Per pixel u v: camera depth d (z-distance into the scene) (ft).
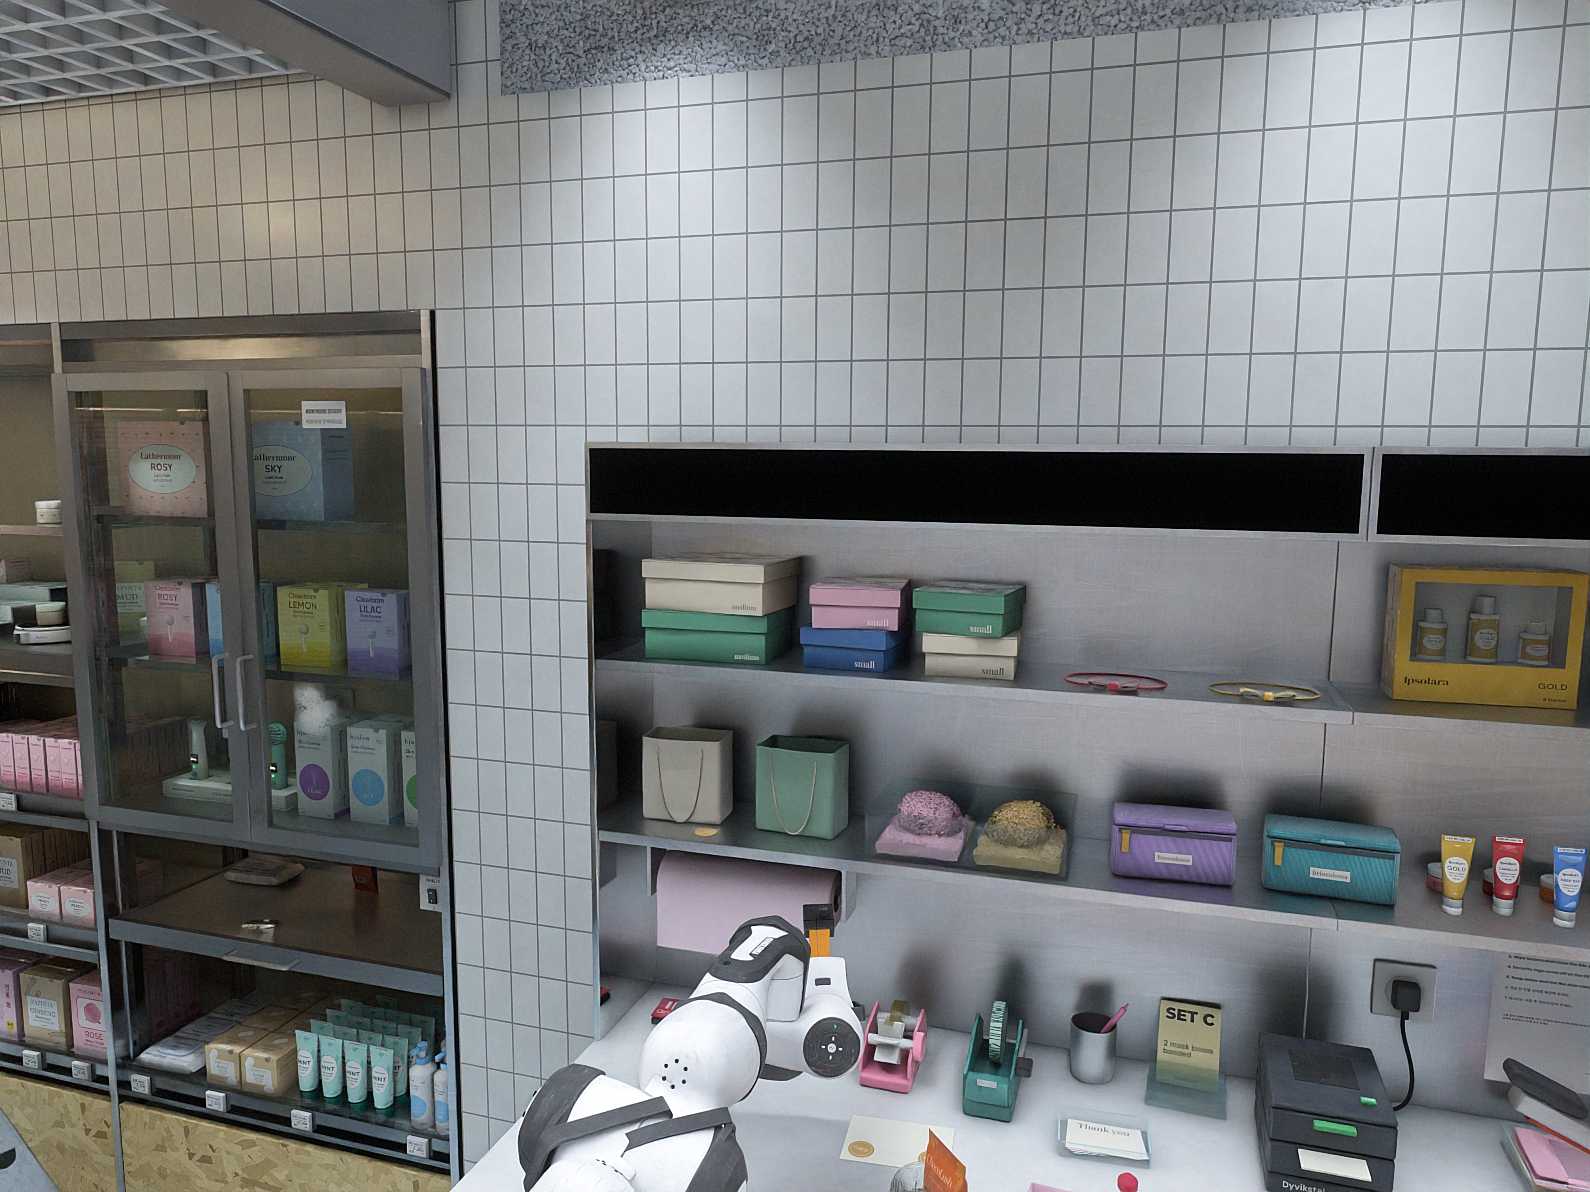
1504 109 4.926
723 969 4.019
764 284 6.033
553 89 6.264
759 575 5.508
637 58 6.094
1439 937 4.700
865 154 5.787
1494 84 4.926
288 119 6.807
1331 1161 4.659
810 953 4.613
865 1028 6.161
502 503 6.682
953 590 5.345
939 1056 5.881
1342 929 4.813
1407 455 4.502
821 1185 4.837
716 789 5.924
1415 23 4.987
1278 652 5.409
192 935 7.866
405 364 6.768
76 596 7.704
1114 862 5.281
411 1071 7.569
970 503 5.054
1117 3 5.343
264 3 5.113
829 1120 5.308
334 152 6.738
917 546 5.881
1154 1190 4.823
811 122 5.851
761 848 5.611
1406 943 5.394
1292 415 5.330
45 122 7.371
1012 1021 6.040
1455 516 4.477
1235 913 4.939
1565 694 4.760
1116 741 5.693
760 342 6.079
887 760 6.074
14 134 7.461
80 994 8.401
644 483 5.526
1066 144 5.488
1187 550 5.478
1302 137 5.176
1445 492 4.477
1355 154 5.119
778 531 6.103
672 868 6.066
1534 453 4.370
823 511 5.266
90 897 8.253
